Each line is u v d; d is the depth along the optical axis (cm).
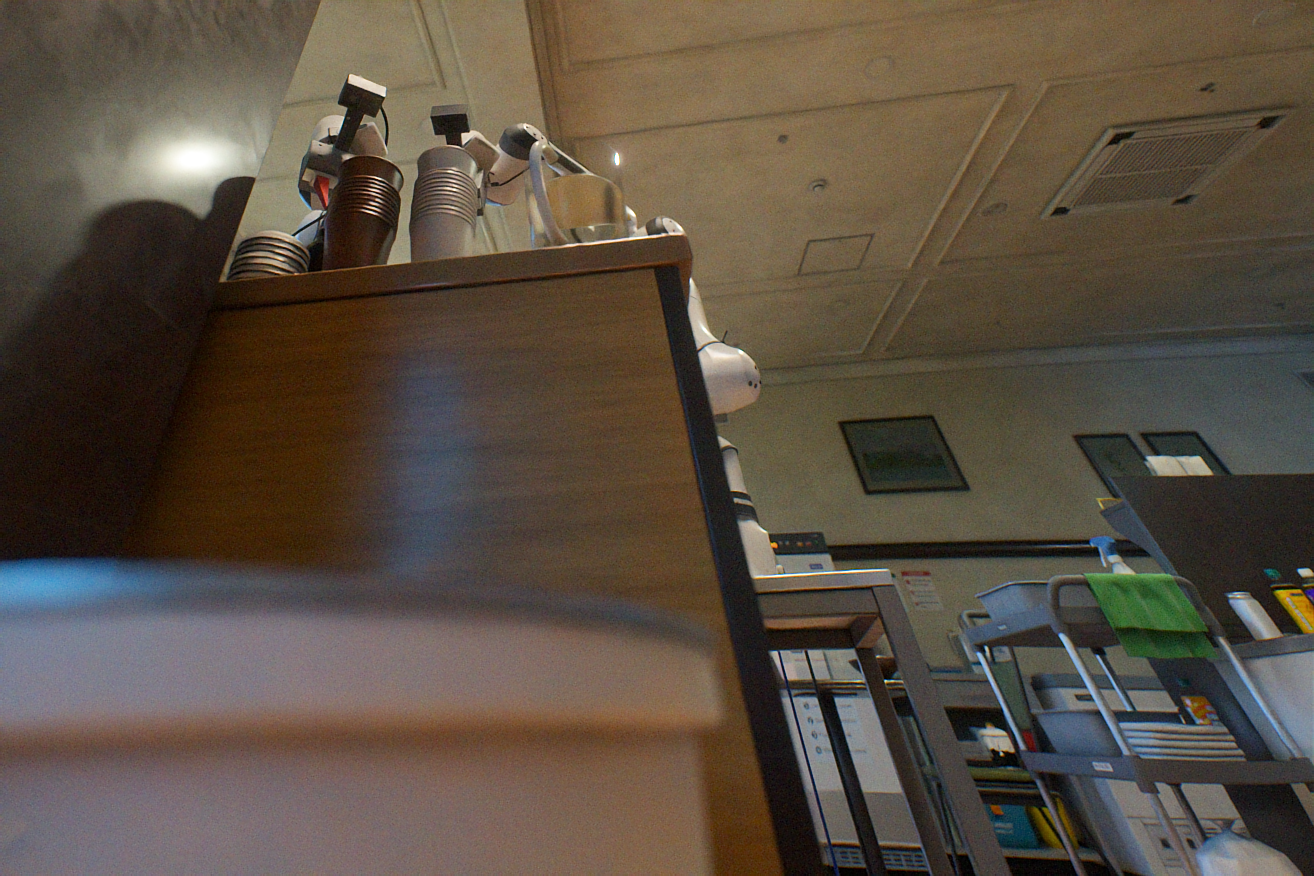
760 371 615.0
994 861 58.6
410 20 312.4
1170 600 197.8
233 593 9.5
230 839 8.7
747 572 36.8
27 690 8.7
